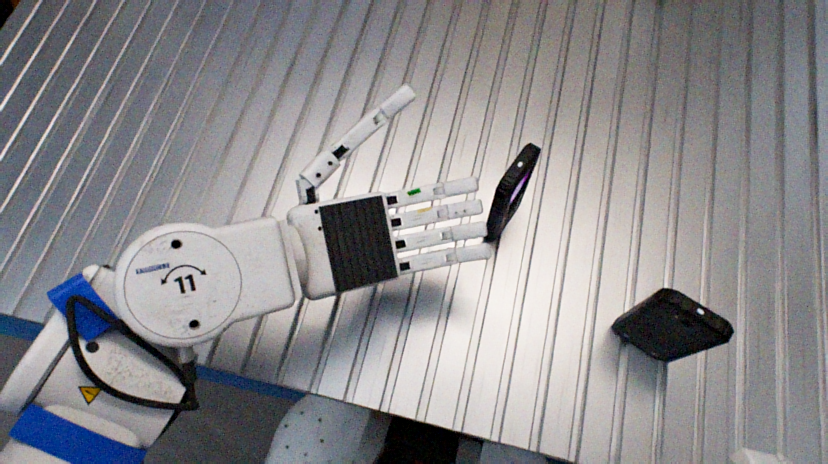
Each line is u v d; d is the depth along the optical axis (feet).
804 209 1.924
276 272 1.207
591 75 2.218
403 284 1.864
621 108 2.109
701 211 1.933
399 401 1.718
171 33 2.319
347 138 1.430
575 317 1.802
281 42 2.283
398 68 2.214
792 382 1.705
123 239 1.989
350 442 2.990
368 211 1.449
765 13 2.260
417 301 1.840
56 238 1.992
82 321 1.087
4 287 1.905
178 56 2.277
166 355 1.202
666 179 1.985
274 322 1.827
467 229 1.509
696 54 2.193
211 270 1.146
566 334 1.782
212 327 1.144
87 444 1.082
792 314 1.785
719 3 2.328
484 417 1.692
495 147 2.059
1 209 2.024
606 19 2.276
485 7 2.372
